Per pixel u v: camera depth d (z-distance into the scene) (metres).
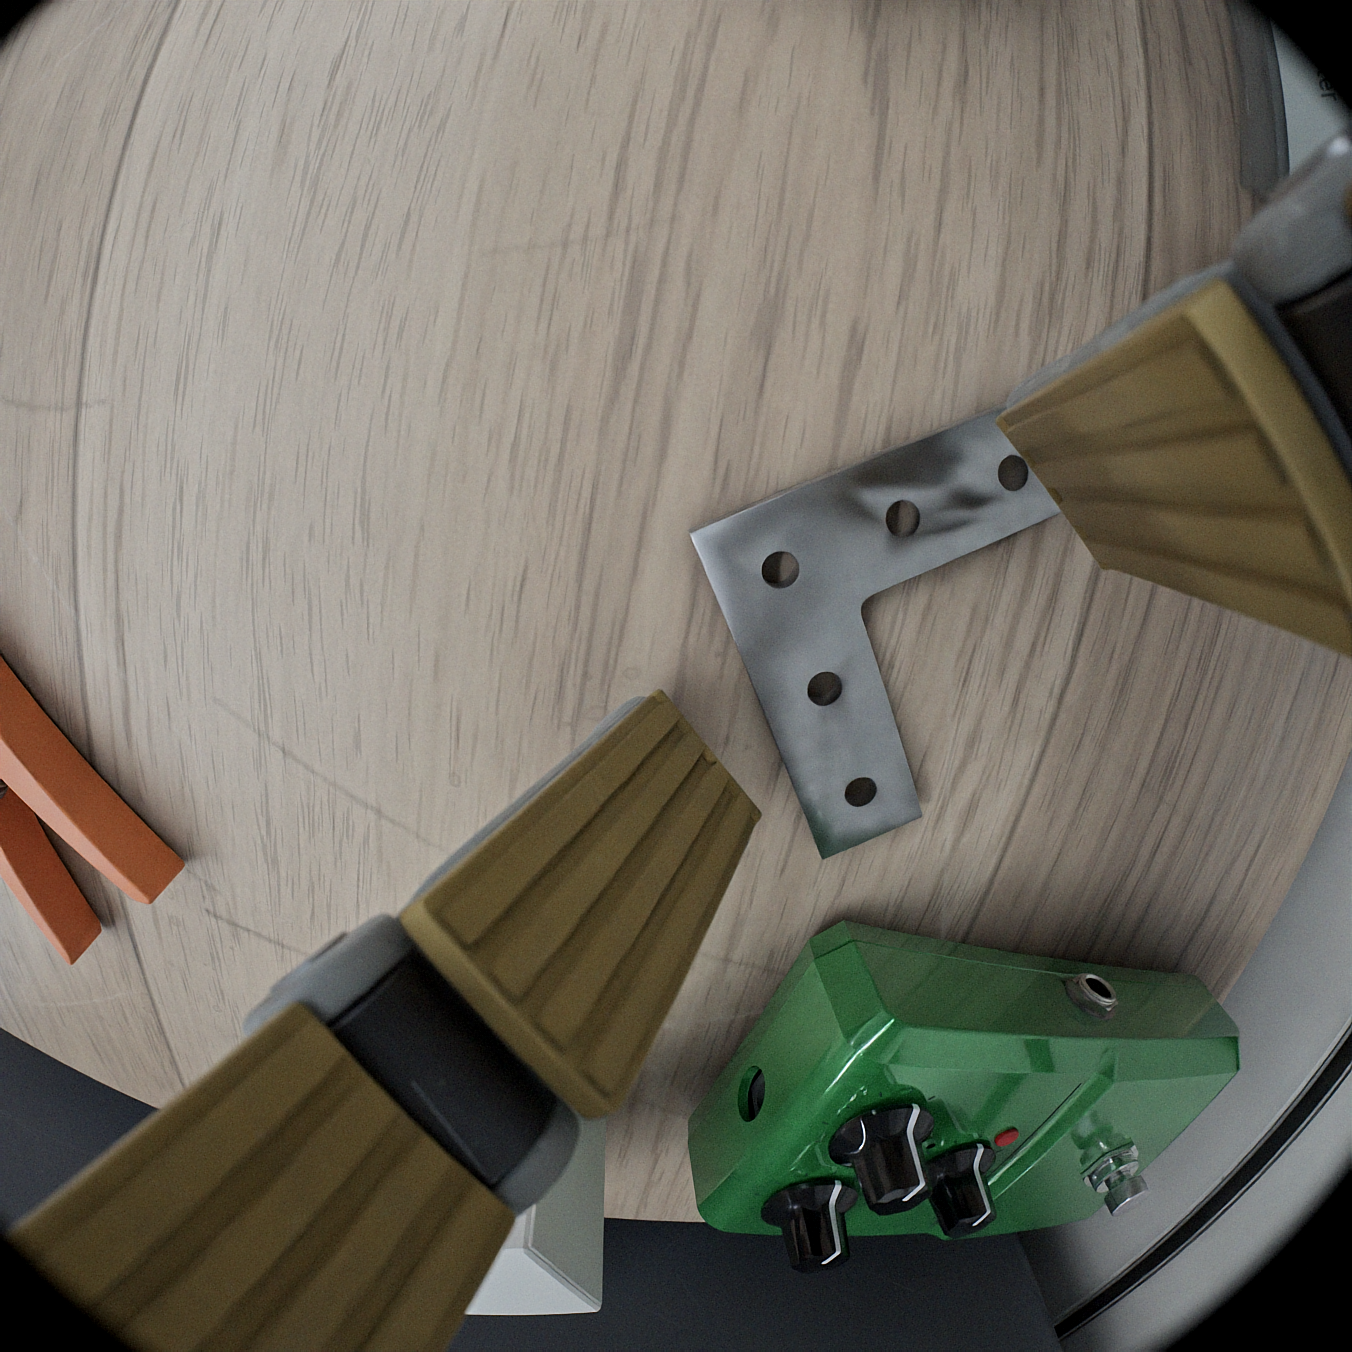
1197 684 0.112
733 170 0.088
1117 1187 0.097
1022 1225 0.113
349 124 0.083
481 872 0.056
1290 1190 0.090
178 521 0.101
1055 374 0.055
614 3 0.079
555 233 0.090
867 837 0.114
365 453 0.099
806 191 0.089
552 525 0.103
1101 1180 0.101
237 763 0.113
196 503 0.100
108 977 0.131
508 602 0.106
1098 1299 0.143
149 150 0.081
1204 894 0.129
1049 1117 0.101
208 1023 0.134
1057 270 0.091
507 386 0.097
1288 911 0.138
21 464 0.096
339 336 0.094
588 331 0.095
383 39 0.079
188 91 0.078
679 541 0.104
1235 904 0.131
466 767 0.114
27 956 0.131
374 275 0.091
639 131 0.086
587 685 0.110
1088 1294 0.143
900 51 0.081
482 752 0.113
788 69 0.083
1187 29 0.073
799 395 0.098
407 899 0.121
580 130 0.086
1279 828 0.125
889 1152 0.088
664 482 0.101
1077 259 0.091
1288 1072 0.115
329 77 0.080
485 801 0.115
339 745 0.112
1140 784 0.118
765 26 0.080
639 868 0.072
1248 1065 0.132
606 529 0.103
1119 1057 0.098
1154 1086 0.098
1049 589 0.107
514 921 0.055
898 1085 0.094
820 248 0.091
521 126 0.085
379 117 0.083
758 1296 0.155
